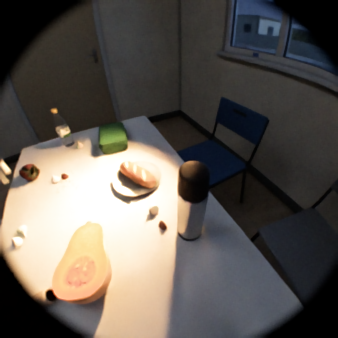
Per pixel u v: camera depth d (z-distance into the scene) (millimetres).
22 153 872
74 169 758
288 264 665
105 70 1895
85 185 682
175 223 549
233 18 1308
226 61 1519
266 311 354
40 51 1471
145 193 620
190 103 2374
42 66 1571
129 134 972
